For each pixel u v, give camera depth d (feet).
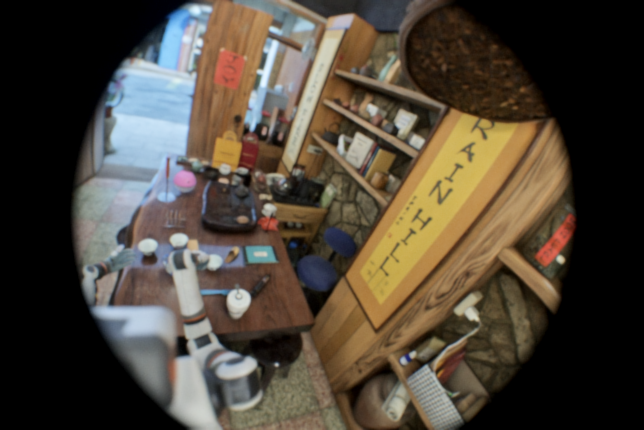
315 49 7.467
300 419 4.172
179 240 3.745
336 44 5.945
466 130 2.841
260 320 3.241
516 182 2.327
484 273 2.906
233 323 3.036
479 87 1.758
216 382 1.332
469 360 3.359
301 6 6.976
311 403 4.530
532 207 2.150
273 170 10.657
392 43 5.402
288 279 4.109
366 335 4.191
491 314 3.191
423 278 3.258
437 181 3.189
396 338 3.567
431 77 2.025
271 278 3.975
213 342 2.248
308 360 5.362
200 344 2.169
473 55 1.492
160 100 17.393
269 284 3.851
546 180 2.028
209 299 3.181
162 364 0.649
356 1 6.434
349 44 5.820
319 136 6.780
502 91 1.665
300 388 4.728
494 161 2.521
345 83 6.504
